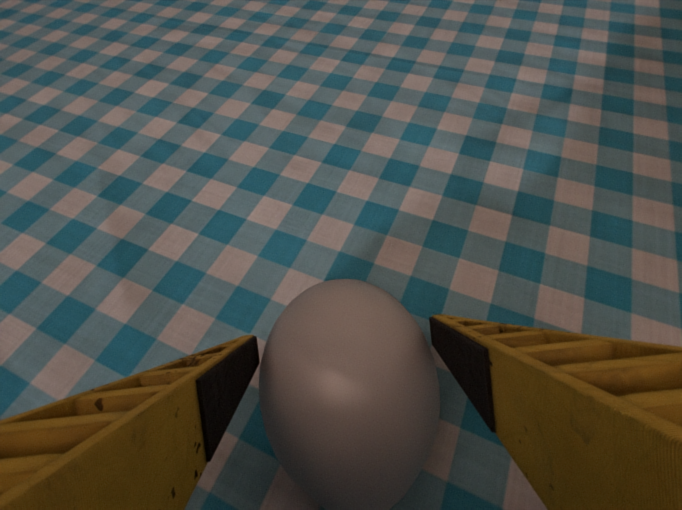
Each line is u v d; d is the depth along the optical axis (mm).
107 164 253
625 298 177
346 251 201
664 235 197
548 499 58
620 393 55
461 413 152
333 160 244
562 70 290
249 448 148
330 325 110
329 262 198
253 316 182
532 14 345
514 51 310
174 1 404
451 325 104
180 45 346
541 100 269
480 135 251
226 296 189
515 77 288
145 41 354
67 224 223
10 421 61
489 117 261
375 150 247
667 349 60
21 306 192
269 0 393
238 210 223
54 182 245
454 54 312
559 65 294
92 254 209
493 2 364
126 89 307
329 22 357
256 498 139
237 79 307
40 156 262
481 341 81
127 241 213
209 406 81
